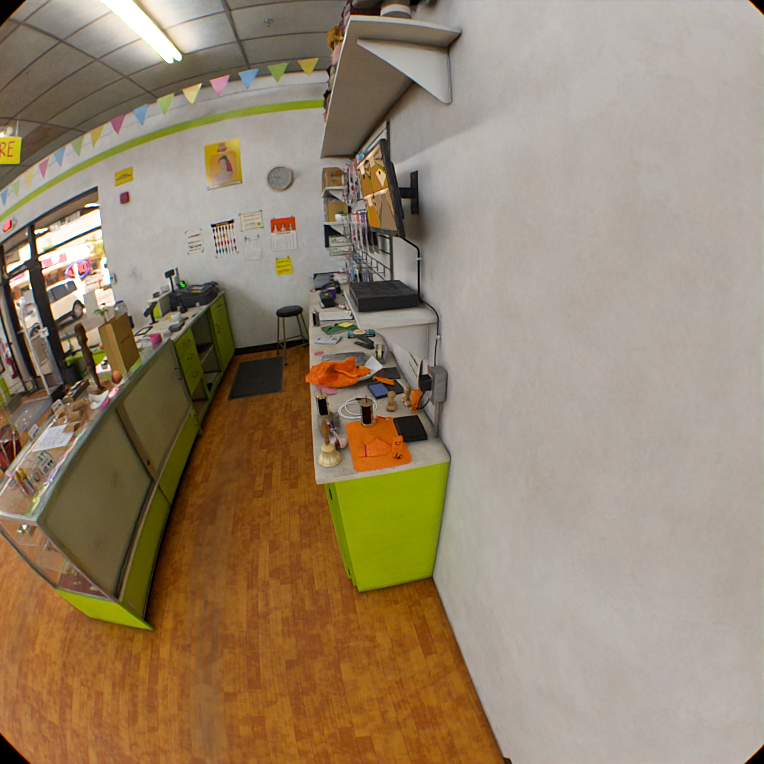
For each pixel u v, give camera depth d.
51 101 0.894
